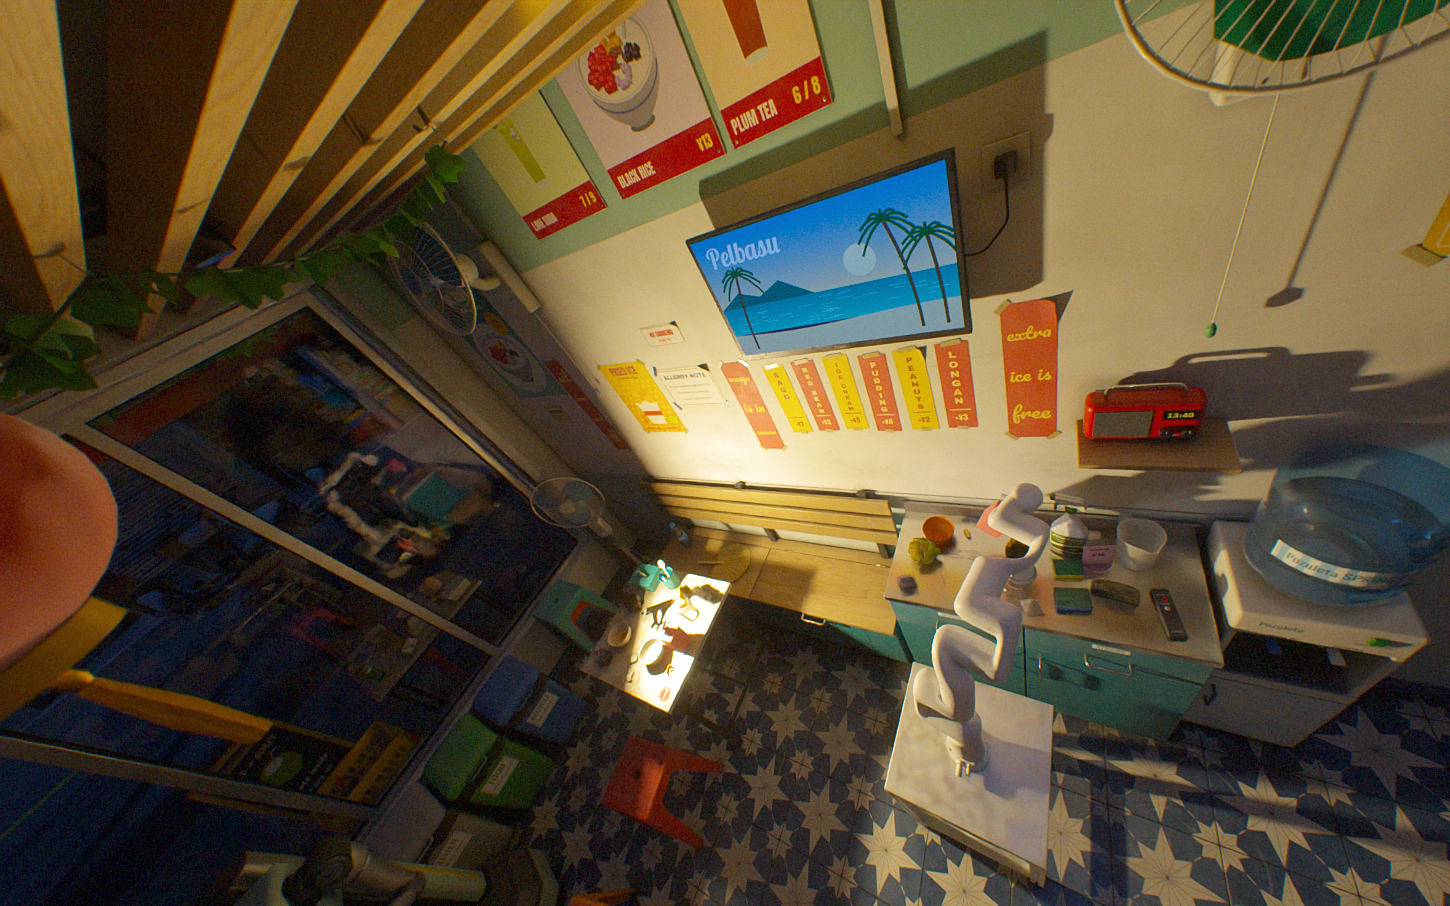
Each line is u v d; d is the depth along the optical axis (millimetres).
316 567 4858
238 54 384
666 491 2619
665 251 1406
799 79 933
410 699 2714
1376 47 639
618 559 3454
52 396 1452
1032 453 1420
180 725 370
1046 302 1064
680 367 1804
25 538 270
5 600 264
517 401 2650
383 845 2090
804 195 1109
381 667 2748
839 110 950
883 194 962
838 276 1146
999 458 1490
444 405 2455
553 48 852
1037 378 1222
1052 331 1113
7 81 295
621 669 2025
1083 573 1410
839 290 1174
